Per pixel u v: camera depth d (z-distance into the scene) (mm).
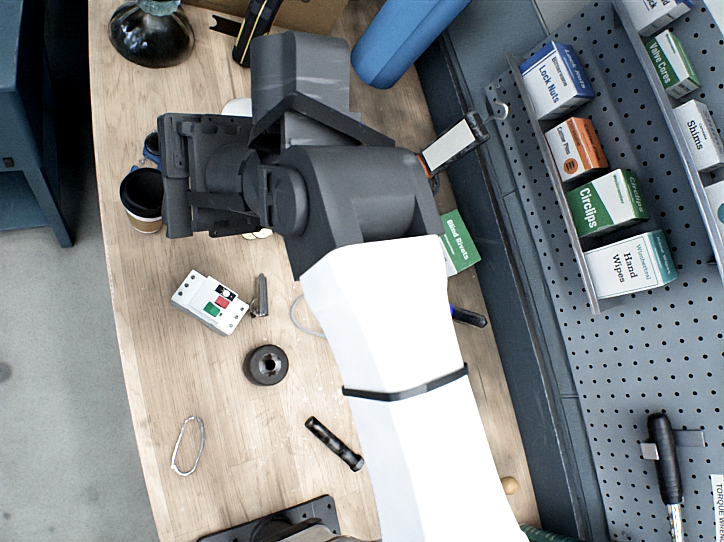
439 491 169
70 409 1158
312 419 589
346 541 327
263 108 245
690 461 518
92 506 1119
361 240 185
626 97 539
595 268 546
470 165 819
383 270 186
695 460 512
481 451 185
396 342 180
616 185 514
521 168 712
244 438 555
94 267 1287
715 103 443
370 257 185
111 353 1253
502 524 176
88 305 1252
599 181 535
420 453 171
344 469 612
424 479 169
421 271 196
